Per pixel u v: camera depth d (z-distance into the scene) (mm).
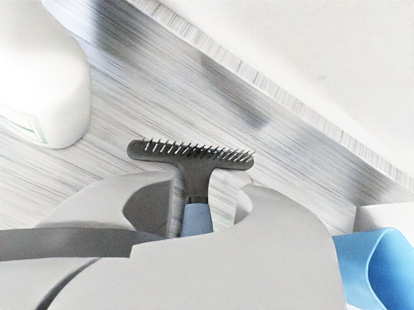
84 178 230
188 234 230
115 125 252
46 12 140
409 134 234
